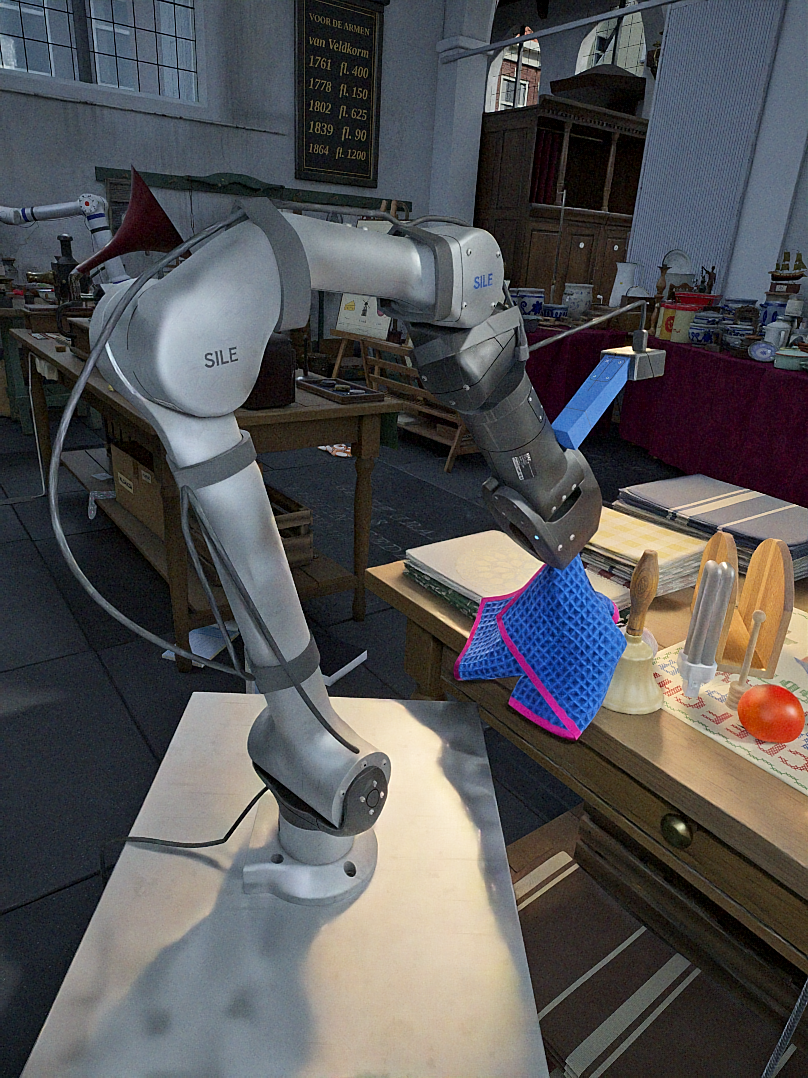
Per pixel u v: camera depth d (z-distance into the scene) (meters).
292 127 6.327
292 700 0.506
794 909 0.613
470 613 0.865
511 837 1.547
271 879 0.571
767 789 0.611
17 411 4.637
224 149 6.057
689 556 0.991
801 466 3.148
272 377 1.892
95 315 0.371
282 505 2.420
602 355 0.651
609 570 0.994
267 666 0.486
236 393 0.371
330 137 6.535
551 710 0.711
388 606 2.522
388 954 0.532
